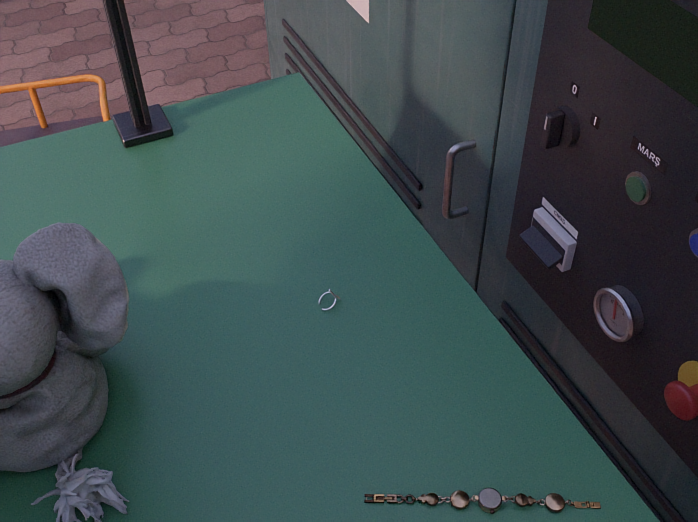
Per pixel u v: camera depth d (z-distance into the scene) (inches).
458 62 42.07
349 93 58.34
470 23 39.78
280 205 34.68
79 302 21.78
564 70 33.76
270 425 26.58
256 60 101.78
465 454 25.67
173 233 33.50
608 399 38.63
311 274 31.62
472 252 47.36
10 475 25.44
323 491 24.82
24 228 33.88
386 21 48.78
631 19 29.18
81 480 23.52
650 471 37.19
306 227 33.62
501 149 40.82
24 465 24.80
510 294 44.68
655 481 37.07
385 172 56.45
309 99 40.59
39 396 23.79
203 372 28.22
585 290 37.30
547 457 25.54
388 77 51.01
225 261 32.23
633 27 29.21
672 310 31.98
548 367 43.18
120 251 32.76
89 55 103.30
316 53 62.40
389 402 27.16
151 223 33.97
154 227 33.79
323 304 30.45
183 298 30.81
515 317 44.59
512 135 39.43
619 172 32.43
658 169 30.23
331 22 57.40
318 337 29.28
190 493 24.86
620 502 24.40
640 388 35.63
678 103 28.30
